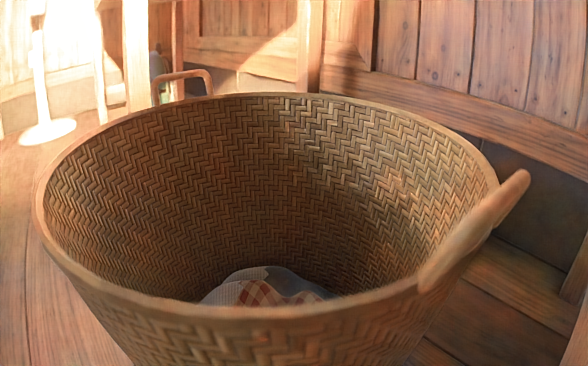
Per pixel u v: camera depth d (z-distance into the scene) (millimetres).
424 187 384
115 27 1621
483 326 462
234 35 1366
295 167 509
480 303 511
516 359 389
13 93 1293
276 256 558
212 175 488
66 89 1552
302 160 504
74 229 260
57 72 1456
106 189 343
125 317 138
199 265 506
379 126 439
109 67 1672
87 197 304
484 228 118
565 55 463
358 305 128
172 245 460
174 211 457
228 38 1375
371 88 855
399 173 424
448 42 667
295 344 140
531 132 554
